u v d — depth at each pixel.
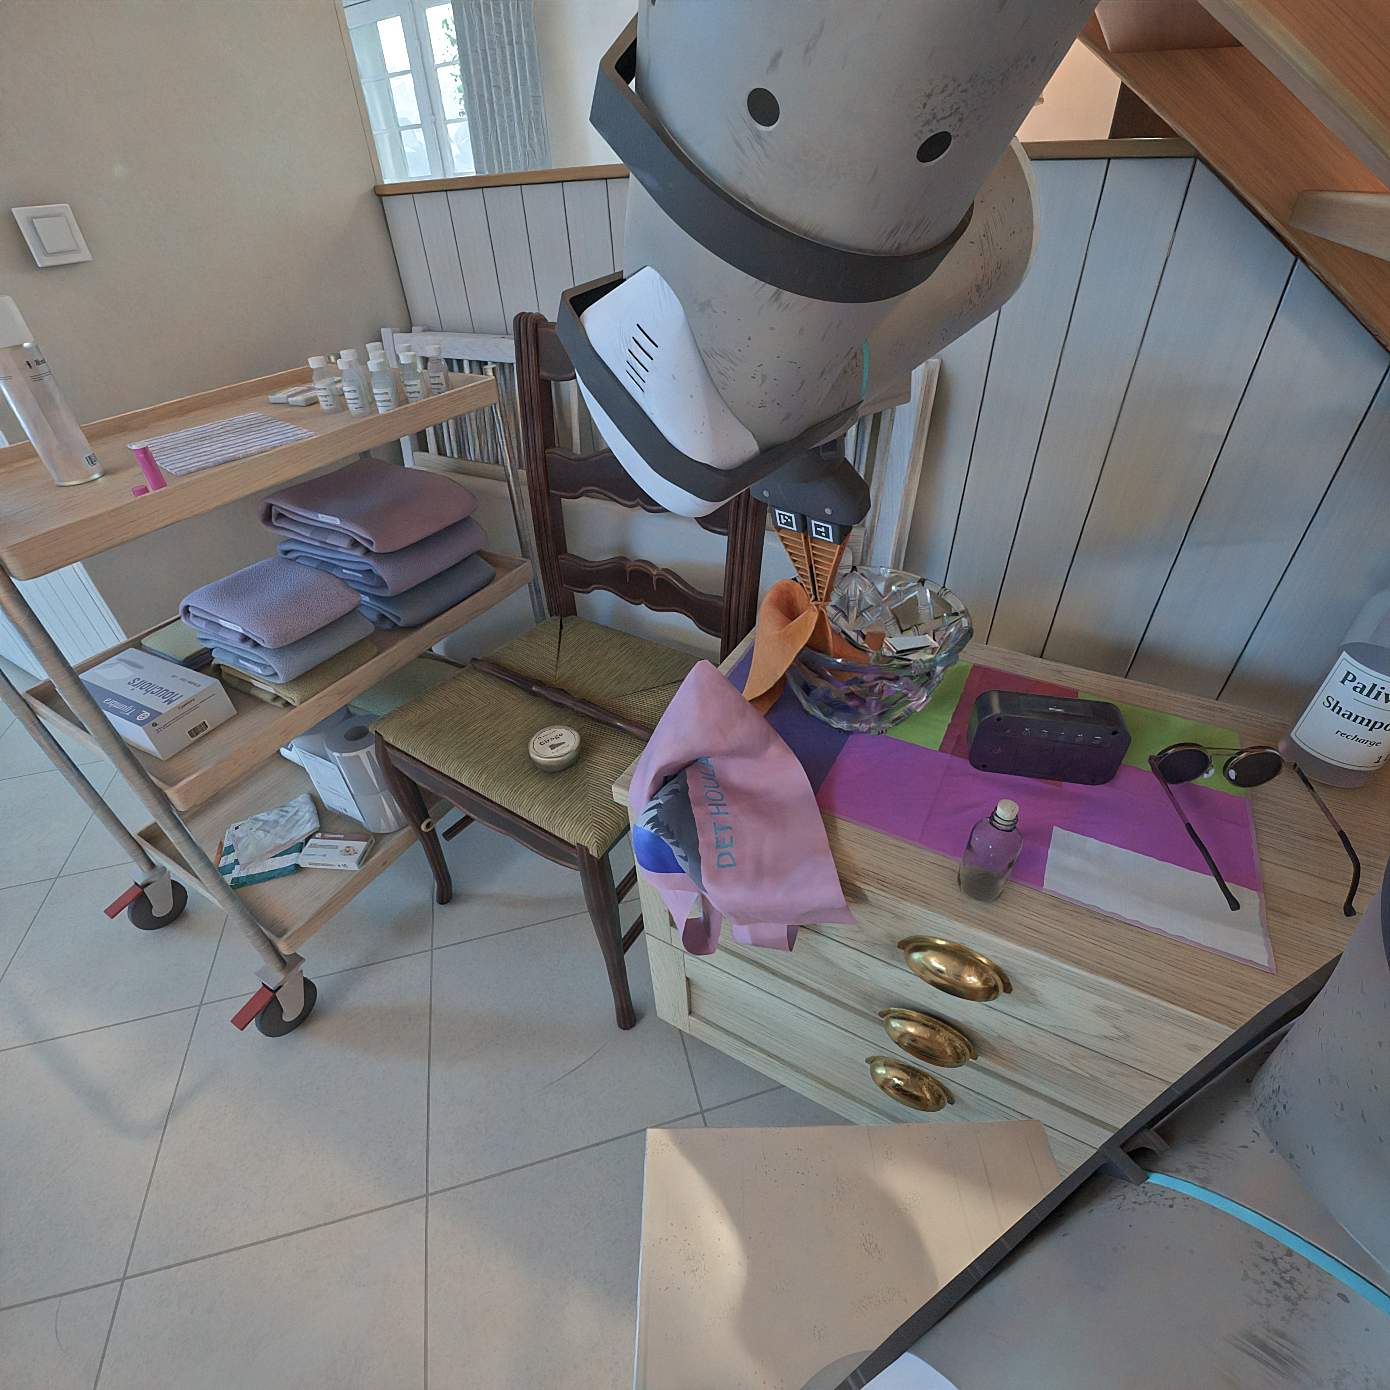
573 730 0.939
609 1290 0.822
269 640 0.898
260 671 0.944
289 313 1.366
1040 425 1.082
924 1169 0.475
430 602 1.160
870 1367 0.131
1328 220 0.618
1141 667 1.212
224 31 1.122
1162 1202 0.132
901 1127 0.498
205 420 1.066
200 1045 1.084
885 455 1.167
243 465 0.783
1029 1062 0.650
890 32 0.120
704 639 1.337
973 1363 0.117
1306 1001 0.169
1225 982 0.498
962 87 0.131
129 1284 0.829
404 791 1.086
